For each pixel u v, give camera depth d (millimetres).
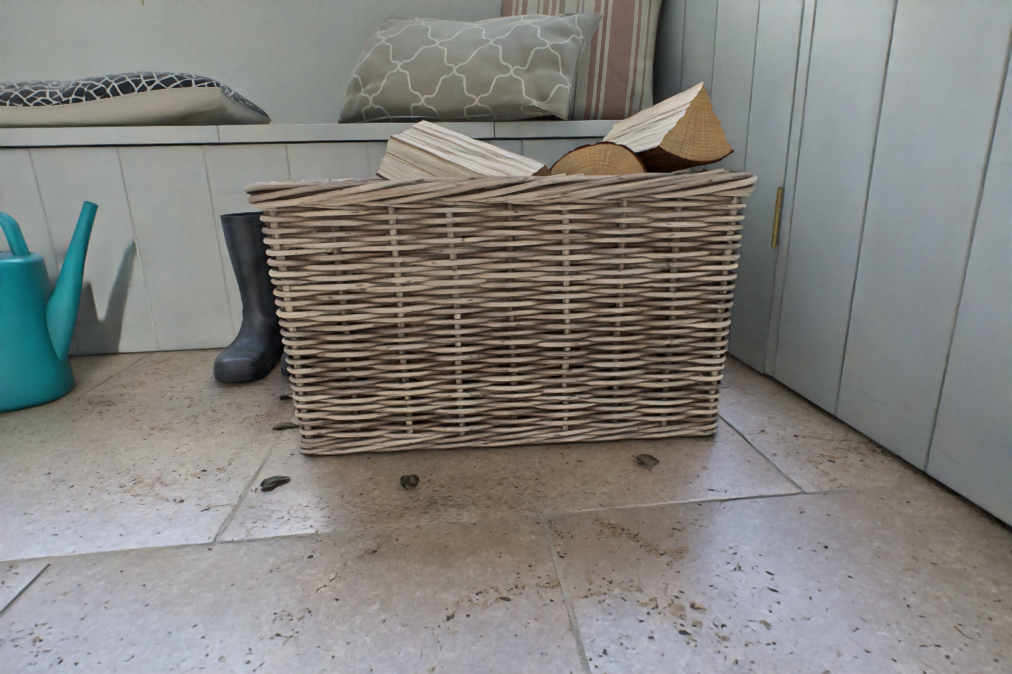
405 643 439
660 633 443
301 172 1121
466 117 1099
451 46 1111
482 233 656
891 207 671
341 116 1177
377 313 681
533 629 449
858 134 718
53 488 671
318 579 510
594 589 490
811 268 825
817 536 554
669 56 1293
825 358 805
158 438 794
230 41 1288
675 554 532
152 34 1267
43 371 911
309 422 713
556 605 473
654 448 734
